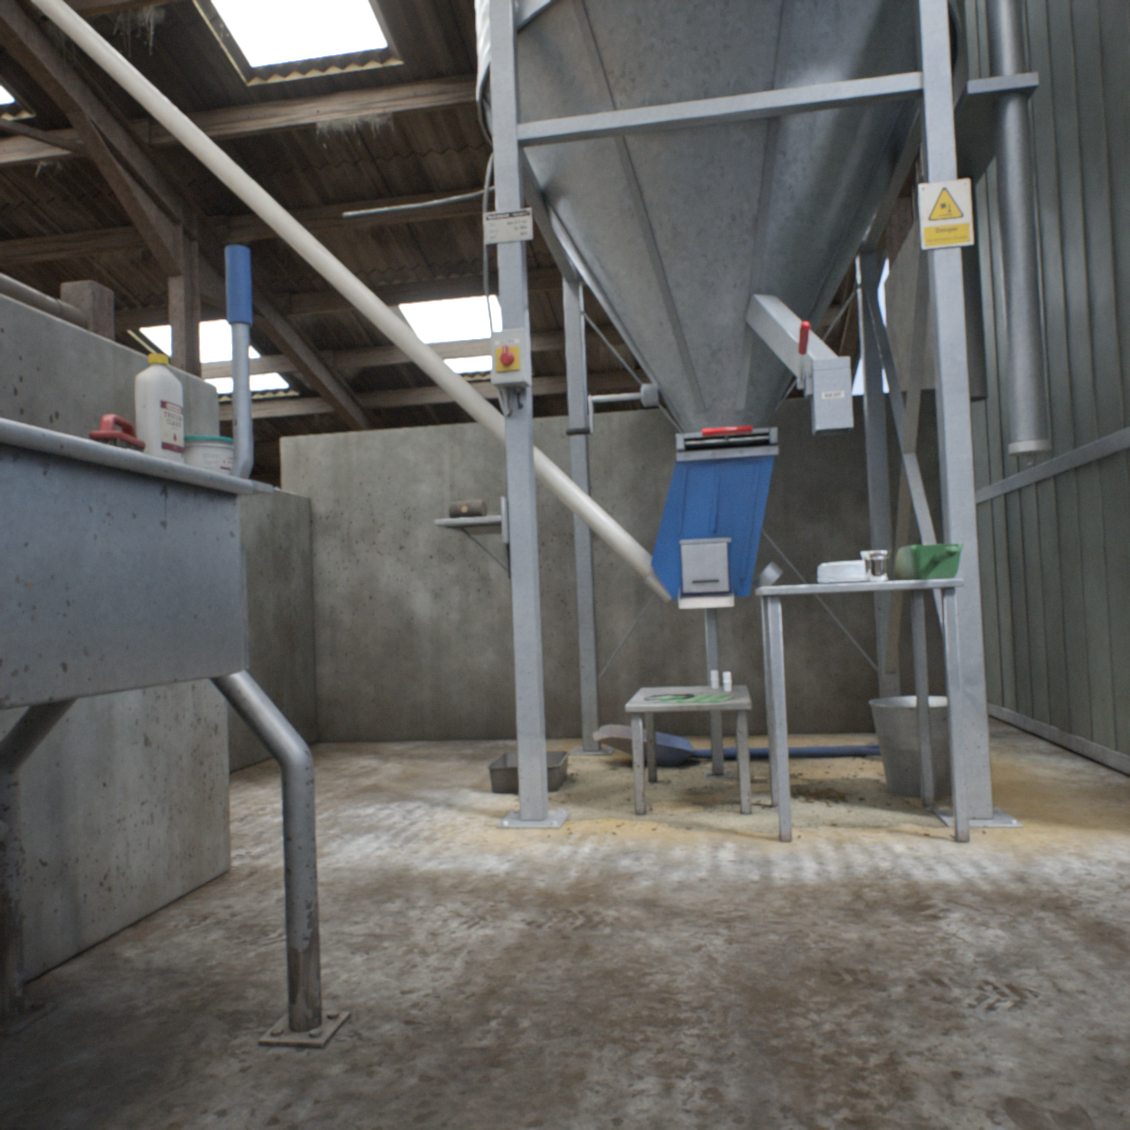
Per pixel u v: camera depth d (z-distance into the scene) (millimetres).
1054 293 3301
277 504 4137
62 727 1686
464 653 4325
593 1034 1309
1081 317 3073
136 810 1884
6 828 1429
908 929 1664
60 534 920
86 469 962
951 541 2429
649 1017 1355
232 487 1215
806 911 1781
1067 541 3289
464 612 4330
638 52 2581
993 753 3395
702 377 2975
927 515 2888
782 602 4091
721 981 1472
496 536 4315
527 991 1464
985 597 4342
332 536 4450
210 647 1179
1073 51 3032
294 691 4215
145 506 1059
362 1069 1236
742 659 4113
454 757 3819
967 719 2410
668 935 1684
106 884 1784
